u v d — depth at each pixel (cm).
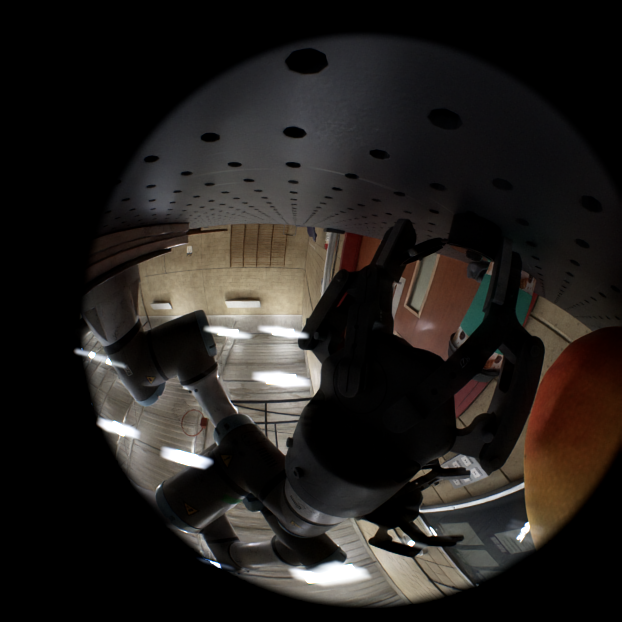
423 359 6.4
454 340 18.4
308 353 624.8
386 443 6.0
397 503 10.8
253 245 696.2
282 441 444.4
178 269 498.1
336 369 8.3
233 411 20.6
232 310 802.6
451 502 35.6
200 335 16.2
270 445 11.8
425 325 90.3
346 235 166.3
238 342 822.4
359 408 7.2
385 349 7.2
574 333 15.9
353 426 7.0
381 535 6.9
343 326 11.3
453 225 6.5
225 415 18.3
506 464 24.5
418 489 12.0
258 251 725.6
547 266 5.3
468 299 64.1
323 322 9.7
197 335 15.7
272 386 651.0
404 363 6.7
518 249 6.3
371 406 6.9
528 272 9.9
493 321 5.0
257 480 7.3
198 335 15.9
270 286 852.3
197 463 5.1
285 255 805.5
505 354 5.6
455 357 5.2
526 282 10.5
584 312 6.0
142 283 325.8
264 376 689.6
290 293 927.2
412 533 6.1
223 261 649.6
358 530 171.7
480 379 15.0
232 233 604.4
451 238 6.6
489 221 5.0
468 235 5.8
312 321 10.0
